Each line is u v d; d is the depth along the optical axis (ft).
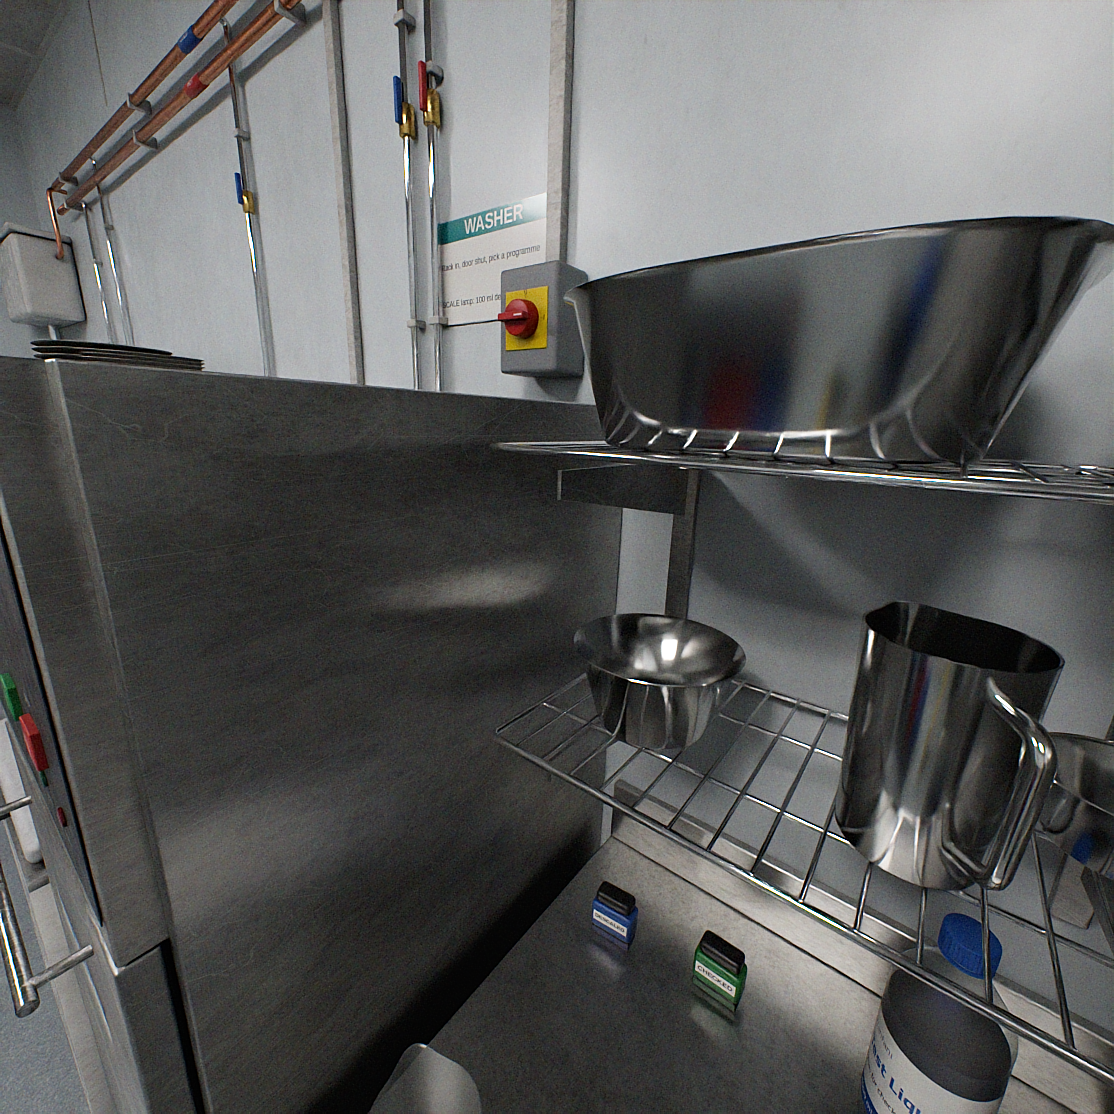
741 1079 1.703
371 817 1.490
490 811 1.945
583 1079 1.687
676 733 1.541
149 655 0.983
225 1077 1.279
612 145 2.034
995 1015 0.906
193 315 4.766
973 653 1.245
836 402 0.941
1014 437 1.475
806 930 2.097
